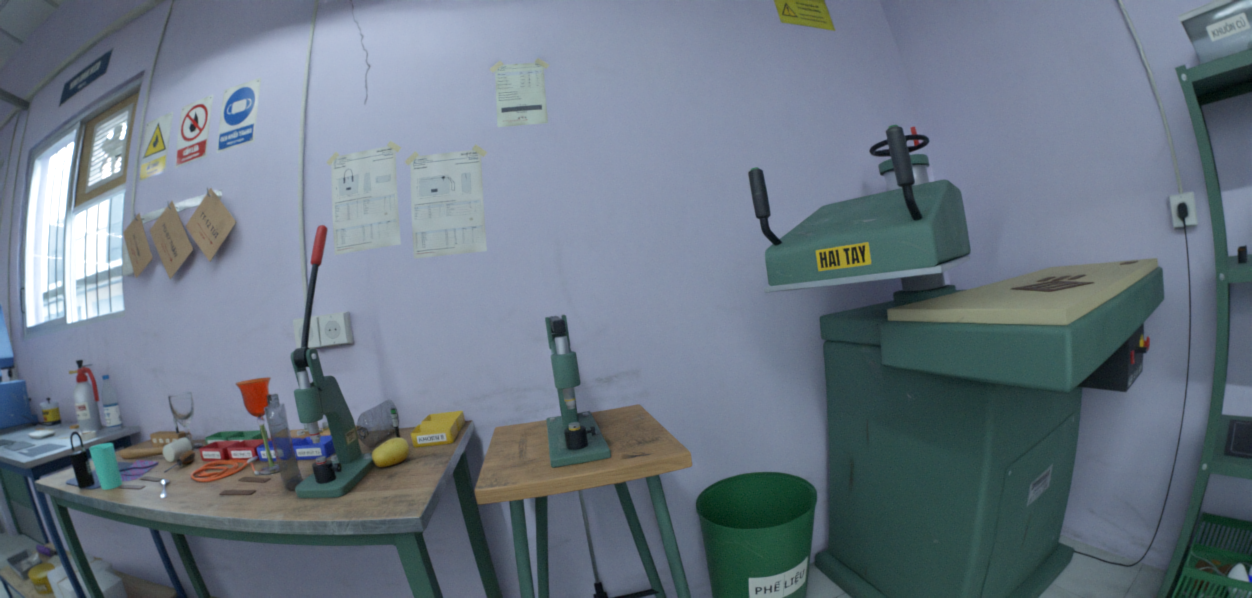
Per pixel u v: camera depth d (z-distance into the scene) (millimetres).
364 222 1119
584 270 1227
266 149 1060
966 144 1285
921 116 1477
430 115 1161
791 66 1380
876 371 1049
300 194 1067
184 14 965
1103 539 677
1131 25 464
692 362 1274
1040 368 452
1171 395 522
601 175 1244
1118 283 475
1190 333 451
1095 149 751
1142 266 531
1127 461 657
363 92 1123
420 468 780
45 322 807
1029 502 709
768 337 1321
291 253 1074
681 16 1311
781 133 1357
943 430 812
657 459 723
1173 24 314
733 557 941
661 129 1282
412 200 1146
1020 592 710
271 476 713
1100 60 633
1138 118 562
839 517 1228
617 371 1234
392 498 634
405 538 589
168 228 944
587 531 1108
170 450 728
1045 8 759
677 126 1291
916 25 1349
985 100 1143
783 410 1324
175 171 983
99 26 826
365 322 1113
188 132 992
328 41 1100
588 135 1241
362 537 576
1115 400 740
